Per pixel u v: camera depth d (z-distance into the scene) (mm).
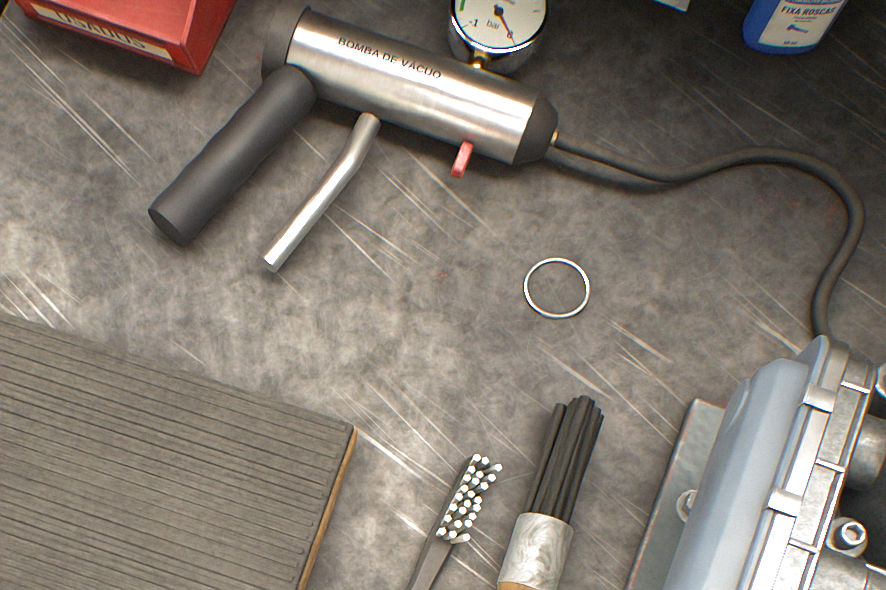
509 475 580
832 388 427
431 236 609
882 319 592
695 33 631
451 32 610
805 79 623
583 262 604
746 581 413
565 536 549
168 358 599
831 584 419
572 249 605
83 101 633
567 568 569
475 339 596
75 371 568
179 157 624
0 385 569
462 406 588
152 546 548
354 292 604
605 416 585
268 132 596
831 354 430
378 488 580
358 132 598
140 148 625
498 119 584
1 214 619
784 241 603
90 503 554
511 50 599
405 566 571
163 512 552
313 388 593
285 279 606
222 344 599
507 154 595
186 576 544
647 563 560
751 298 597
